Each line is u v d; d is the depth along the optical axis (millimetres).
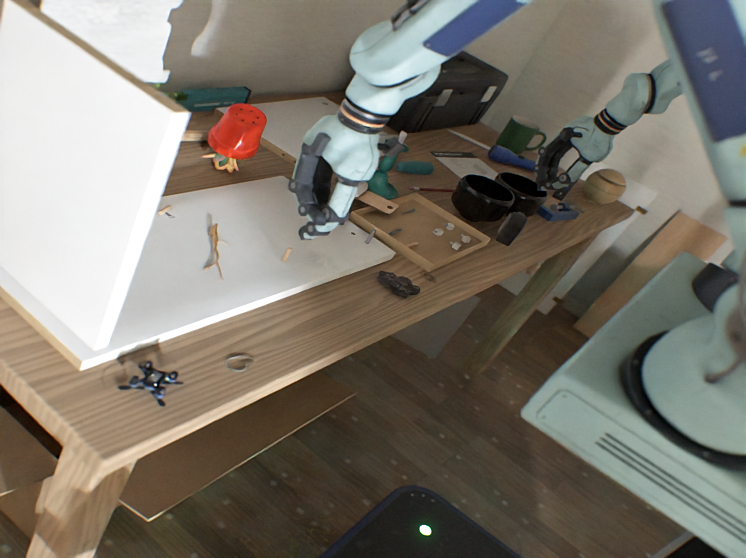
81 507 875
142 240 761
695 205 2534
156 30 1396
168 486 1228
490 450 2061
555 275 2071
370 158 909
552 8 2537
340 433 1914
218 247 1115
